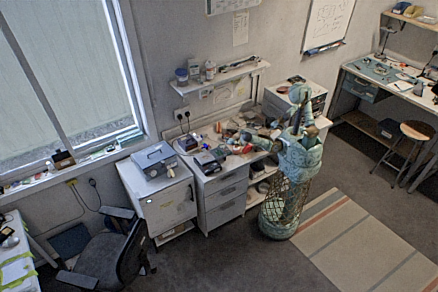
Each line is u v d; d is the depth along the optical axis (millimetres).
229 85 2408
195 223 2674
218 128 2464
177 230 2663
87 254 2139
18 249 1835
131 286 2457
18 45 1549
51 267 2586
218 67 2203
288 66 2632
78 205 2390
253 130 2320
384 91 2909
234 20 2037
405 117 3270
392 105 3336
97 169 2256
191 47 2000
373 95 2890
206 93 2077
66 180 2168
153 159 2066
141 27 1738
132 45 1763
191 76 2068
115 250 2163
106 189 2441
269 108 2527
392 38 3021
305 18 2367
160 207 2208
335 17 2524
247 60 2232
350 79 3027
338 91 3221
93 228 2665
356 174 3242
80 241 2606
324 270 2508
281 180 2819
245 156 2277
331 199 3013
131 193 2194
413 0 2719
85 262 2096
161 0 1698
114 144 2283
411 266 2512
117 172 2384
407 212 2891
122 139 2222
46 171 2105
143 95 2029
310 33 2492
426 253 2594
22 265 1760
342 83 3144
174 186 2135
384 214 2881
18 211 2053
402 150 3167
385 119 3308
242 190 2514
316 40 2587
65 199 2278
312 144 1917
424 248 2627
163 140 2405
